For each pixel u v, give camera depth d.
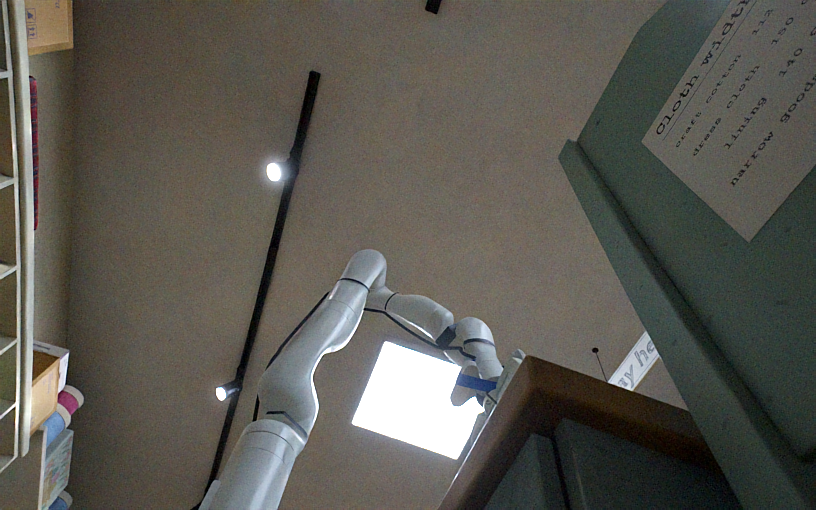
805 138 0.427
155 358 2.692
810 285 0.373
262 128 2.055
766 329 0.394
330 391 2.677
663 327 0.479
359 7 1.815
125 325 2.609
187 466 3.052
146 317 2.572
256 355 2.616
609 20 1.757
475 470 0.474
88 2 1.918
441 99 1.925
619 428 0.424
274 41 1.899
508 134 1.958
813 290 0.370
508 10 1.771
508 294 2.287
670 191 0.581
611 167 0.757
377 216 2.178
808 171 0.411
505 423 0.441
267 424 0.809
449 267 2.256
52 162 2.096
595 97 1.868
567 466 0.394
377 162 2.066
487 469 0.463
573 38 1.790
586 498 0.363
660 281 0.515
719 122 0.543
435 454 2.800
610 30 1.769
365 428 2.712
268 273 2.369
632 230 0.620
